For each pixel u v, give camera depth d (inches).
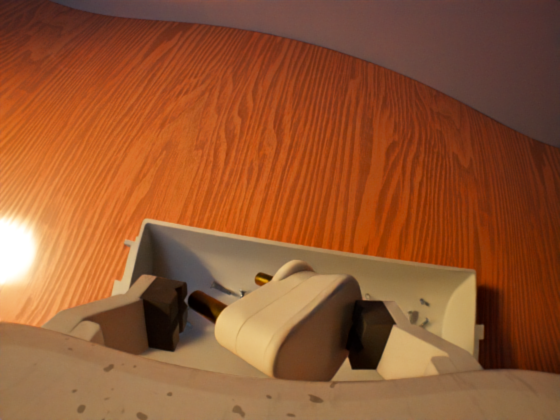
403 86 17.40
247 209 12.60
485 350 11.16
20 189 11.52
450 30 13.59
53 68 14.95
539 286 12.89
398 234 13.00
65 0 17.30
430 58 15.86
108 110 13.92
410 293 11.13
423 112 16.64
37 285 9.98
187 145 13.51
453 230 13.50
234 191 12.86
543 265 13.49
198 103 14.61
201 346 9.56
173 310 3.04
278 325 2.61
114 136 13.30
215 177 13.01
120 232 11.50
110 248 11.17
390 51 16.55
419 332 2.79
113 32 16.88
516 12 12.04
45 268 10.32
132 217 11.82
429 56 15.75
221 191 12.78
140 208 12.03
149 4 16.51
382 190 13.82
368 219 13.11
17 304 9.55
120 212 11.83
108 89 14.55
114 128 13.49
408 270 10.16
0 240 10.45
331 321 3.11
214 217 12.29
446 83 17.12
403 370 2.78
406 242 12.90
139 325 2.88
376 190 13.77
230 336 2.75
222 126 14.16
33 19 16.61
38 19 16.68
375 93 16.60
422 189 14.19
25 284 9.90
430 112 16.78
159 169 12.85
